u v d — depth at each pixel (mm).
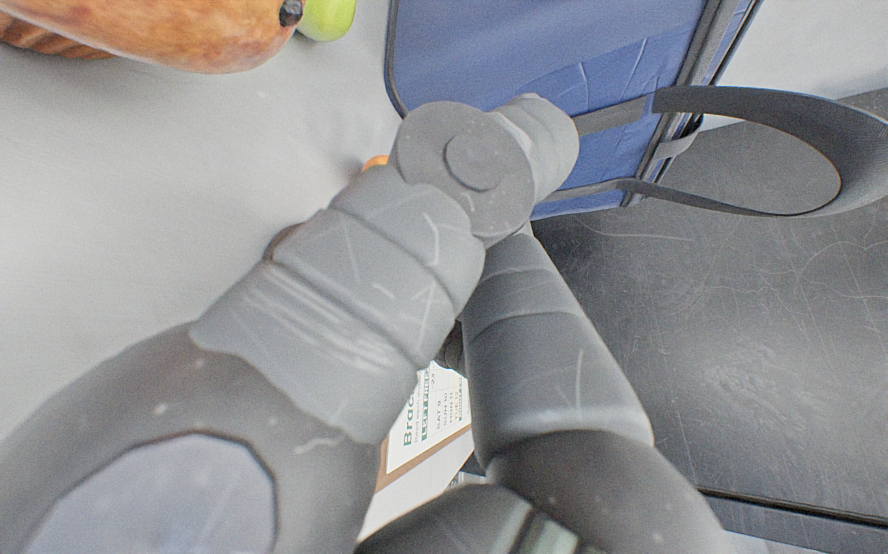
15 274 58
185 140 89
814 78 520
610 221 604
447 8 205
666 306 526
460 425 263
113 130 74
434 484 213
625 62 179
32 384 58
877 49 467
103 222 70
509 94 207
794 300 456
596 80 191
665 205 567
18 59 61
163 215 81
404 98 218
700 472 455
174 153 86
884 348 405
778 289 467
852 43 457
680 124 230
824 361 427
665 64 179
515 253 53
